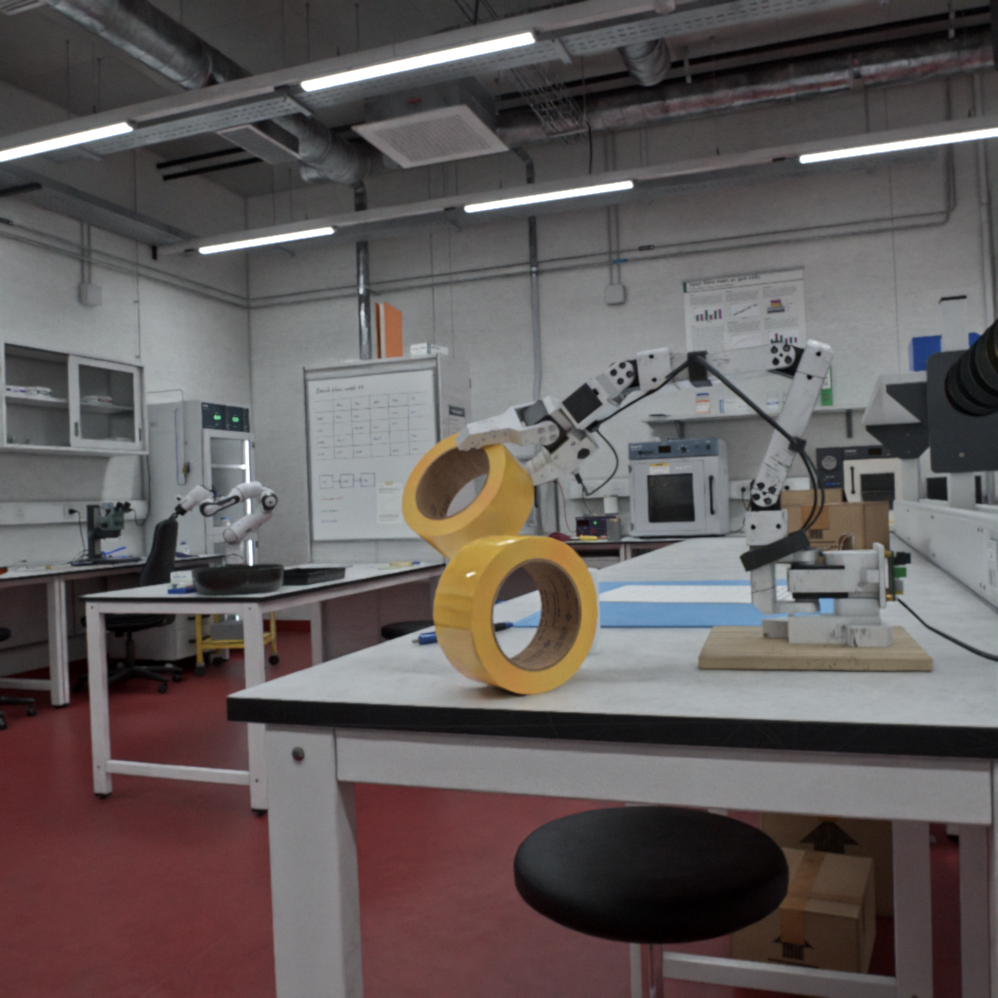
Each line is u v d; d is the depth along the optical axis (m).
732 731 0.575
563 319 7.135
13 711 5.017
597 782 0.609
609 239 6.991
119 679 5.404
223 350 7.744
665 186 6.254
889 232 6.342
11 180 5.422
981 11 5.106
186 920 2.354
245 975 2.062
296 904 0.686
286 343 7.972
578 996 1.926
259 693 0.707
